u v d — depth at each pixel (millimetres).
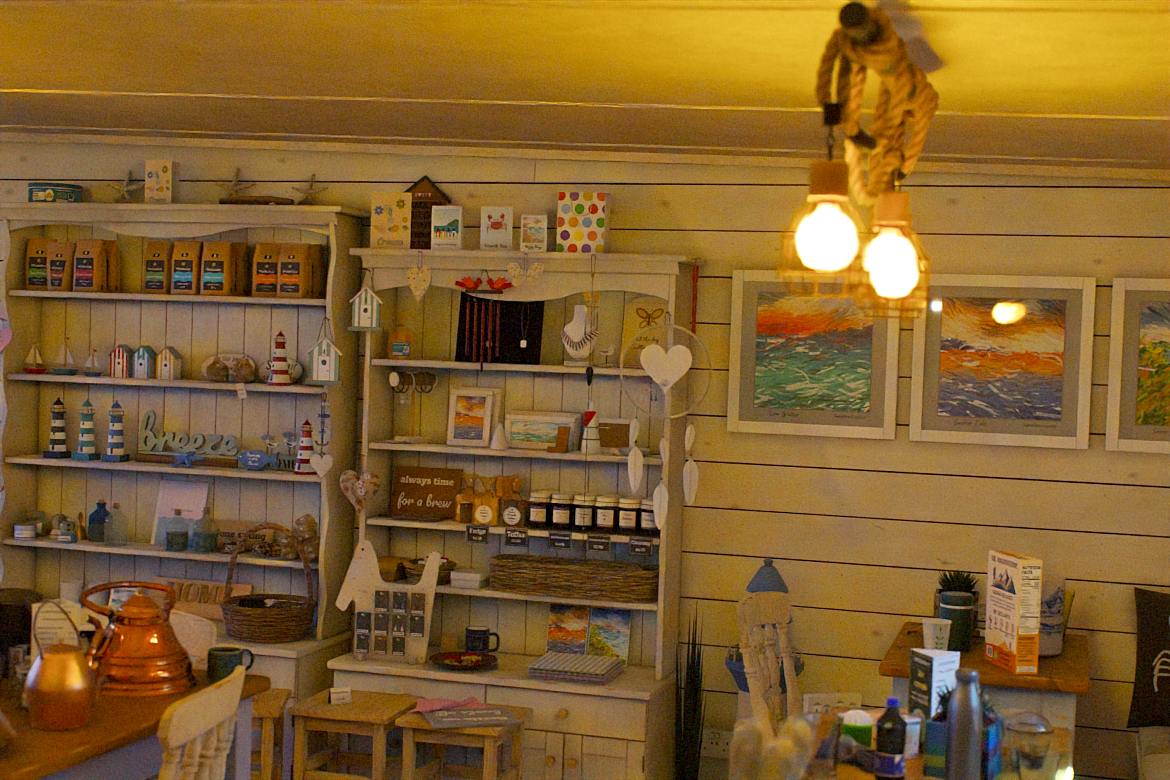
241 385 5805
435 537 5828
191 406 6093
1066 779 3408
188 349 6091
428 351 5818
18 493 6184
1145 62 3247
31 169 6285
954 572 5211
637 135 5063
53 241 6124
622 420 5545
